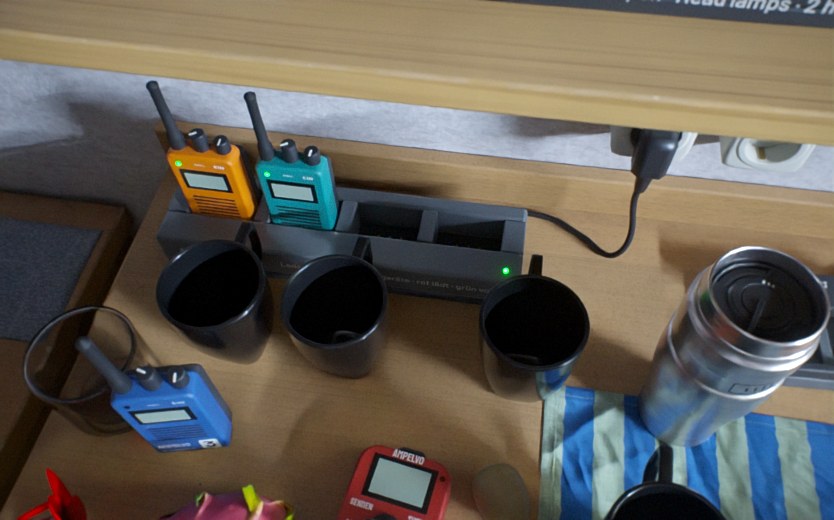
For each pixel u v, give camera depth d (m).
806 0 0.354
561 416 0.583
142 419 0.503
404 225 0.669
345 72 0.357
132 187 0.829
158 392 0.481
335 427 0.582
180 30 0.372
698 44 0.361
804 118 0.336
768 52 0.357
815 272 0.660
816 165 0.630
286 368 0.612
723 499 0.545
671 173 0.666
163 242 0.633
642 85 0.345
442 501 0.522
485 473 0.517
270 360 0.616
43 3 0.386
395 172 0.697
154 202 0.716
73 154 0.793
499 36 0.367
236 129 0.703
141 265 0.674
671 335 0.484
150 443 0.547
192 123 0.709
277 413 0.589
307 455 0.569
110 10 0.382
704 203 0.665
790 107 0.336
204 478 0.560
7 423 0.693
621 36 0.366
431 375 0.606
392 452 0.544
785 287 0.441
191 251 0.557
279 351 0.621
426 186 0.708
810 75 0.347
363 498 0.524
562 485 0.552
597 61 0.355
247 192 0.621
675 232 0.688
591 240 0.677
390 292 0.644
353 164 0.698
